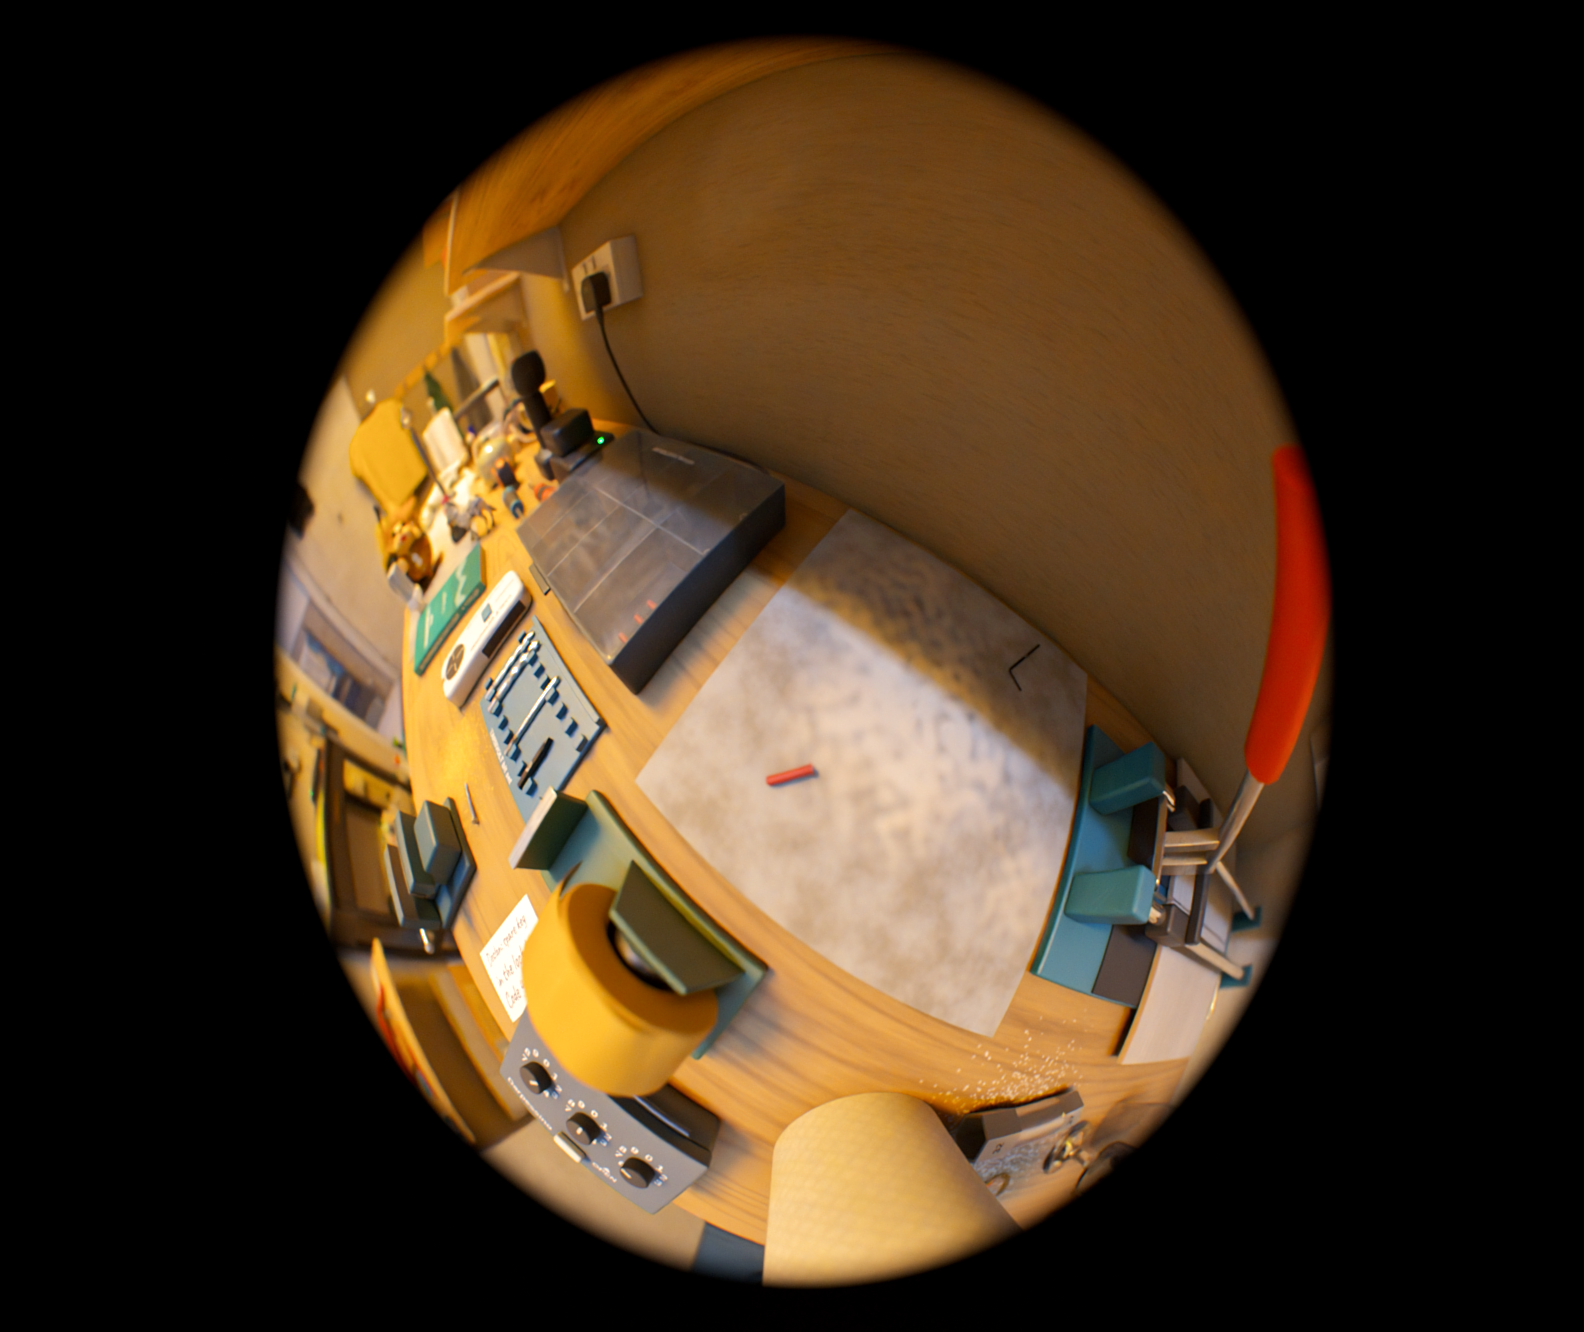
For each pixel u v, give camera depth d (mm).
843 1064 113
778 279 176
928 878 161
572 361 391
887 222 104
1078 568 198
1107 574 178
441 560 312
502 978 99
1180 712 163
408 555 224
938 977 131
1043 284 82
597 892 108
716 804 179
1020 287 94
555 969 60
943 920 148
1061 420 139
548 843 138
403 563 209
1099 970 104
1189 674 141
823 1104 96
